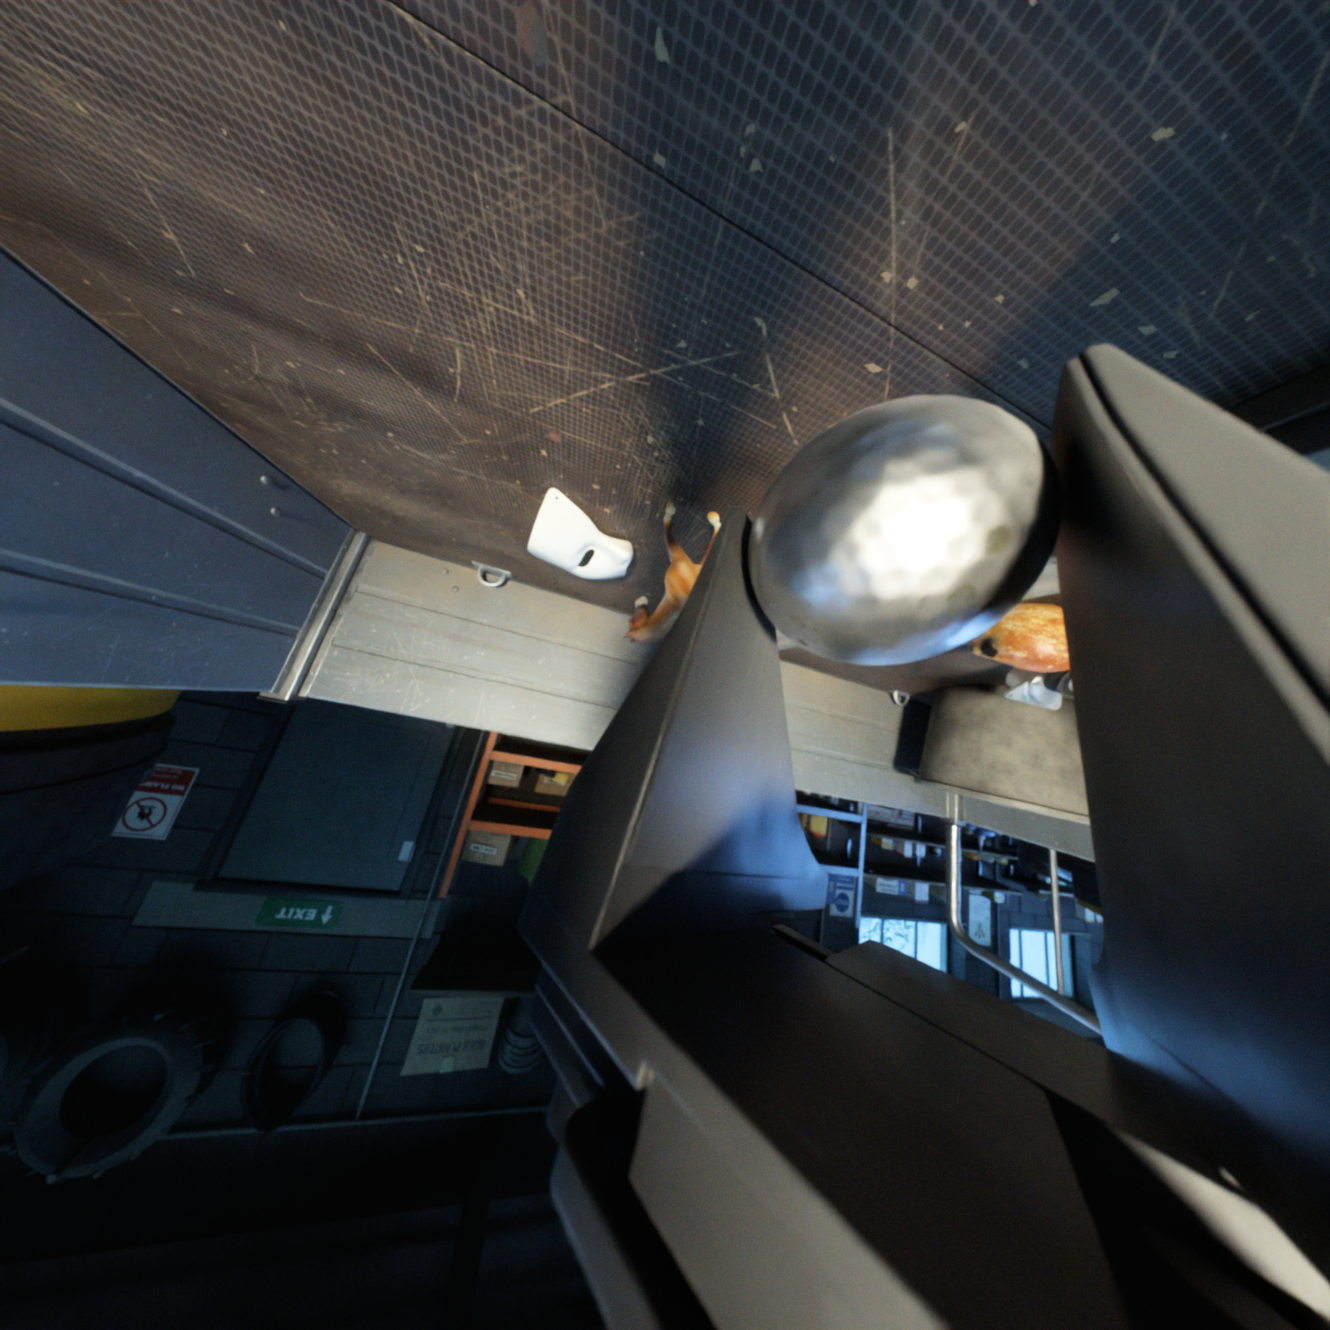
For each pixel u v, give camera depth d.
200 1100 1.443
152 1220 1.356
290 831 1.668
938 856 2.607
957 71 0.103
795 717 0.824
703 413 0.232
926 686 0.788
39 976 1.349
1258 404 0.159
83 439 0.281
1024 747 0.604
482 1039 1.536
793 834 0.081
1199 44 0.092
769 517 0.051
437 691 0.611
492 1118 1.694
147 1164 1.375
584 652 0.700
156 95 0.143
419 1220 1.563
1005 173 0.118
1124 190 0.116
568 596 0.717
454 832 1.866
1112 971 0.051
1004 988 2.791
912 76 0.105
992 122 0.109
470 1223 1.352
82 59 0.138
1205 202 0.115
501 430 0.289
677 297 0.172
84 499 0.290
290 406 0.318
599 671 0.703
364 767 1.795
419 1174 1.601
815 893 0.095
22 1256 1.259
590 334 0.198
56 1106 1.238
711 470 0.281
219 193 0.172
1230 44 0.091
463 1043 1.509
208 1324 1.230
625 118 0.124
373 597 0.606
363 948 1.676
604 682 0.702
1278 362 0.148
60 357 0.259
